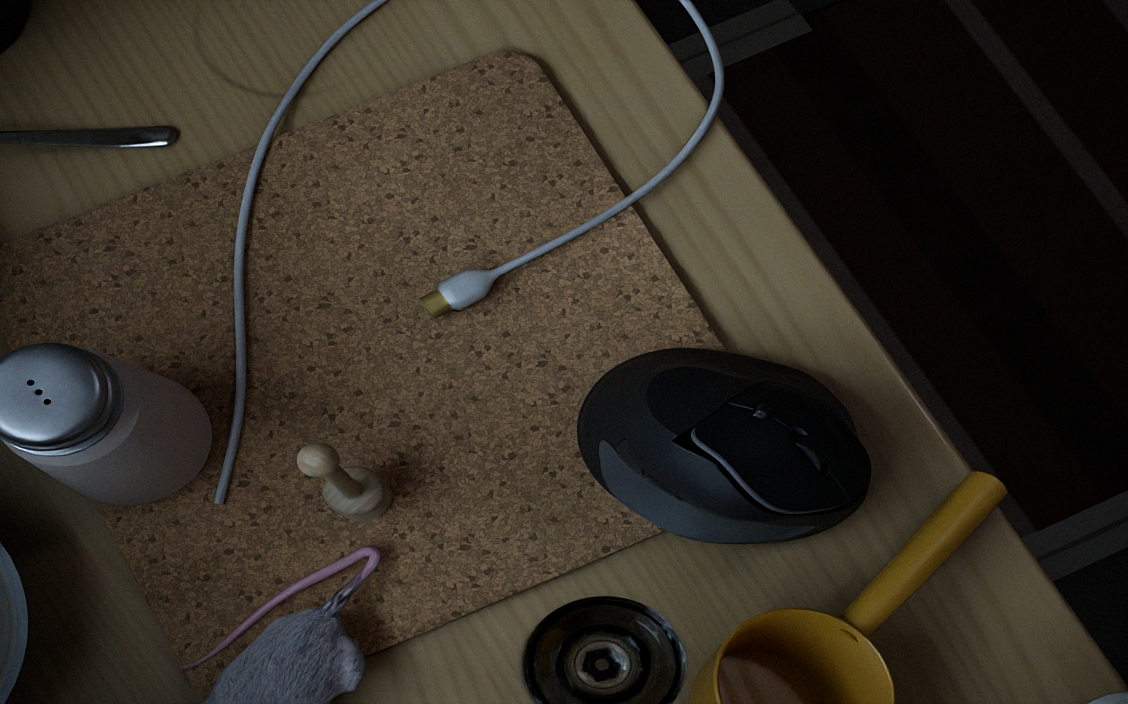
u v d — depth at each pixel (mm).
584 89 647
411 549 598
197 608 593
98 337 619
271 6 657
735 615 596
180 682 592
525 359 615
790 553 602
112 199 637
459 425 609
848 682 572
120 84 649
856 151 1563
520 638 595
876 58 1587
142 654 594
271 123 636
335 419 610
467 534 599
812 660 583
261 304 621
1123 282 1530
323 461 495
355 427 609
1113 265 1534
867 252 1538
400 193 632
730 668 582
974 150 1563
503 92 642
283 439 608
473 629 596
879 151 1563
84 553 603
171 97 647
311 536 599
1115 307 1524
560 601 598
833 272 1534
